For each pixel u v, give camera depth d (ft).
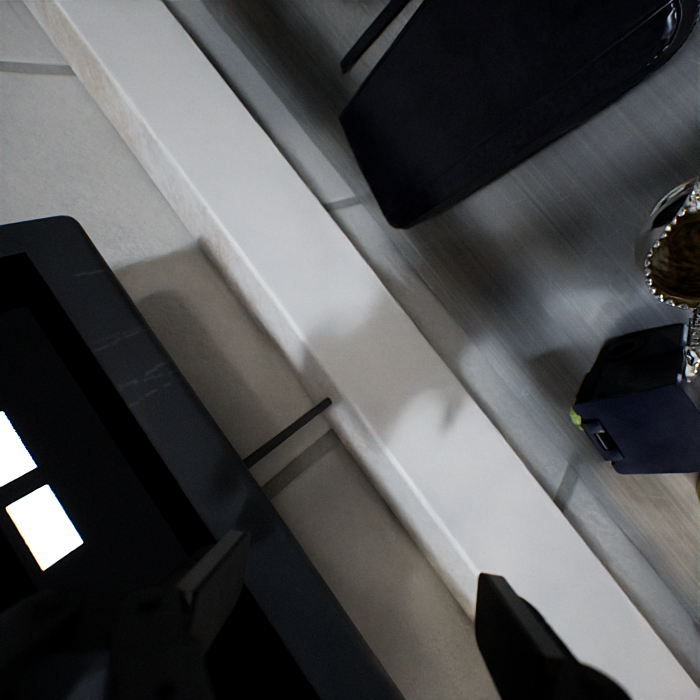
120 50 0.848
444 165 0.926
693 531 0.988
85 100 0.944
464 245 1.079
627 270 0.819
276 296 0.737
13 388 0.386
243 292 0.820
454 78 0.815
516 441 1.127
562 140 0.793
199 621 0.263
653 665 0.762
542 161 0.838
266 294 0.743
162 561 0.379
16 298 0.426
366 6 0.959
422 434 0.752
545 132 0.746
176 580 0.286
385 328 0.842
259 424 0.772
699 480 0.871
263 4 1.193
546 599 0.711
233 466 0.456
